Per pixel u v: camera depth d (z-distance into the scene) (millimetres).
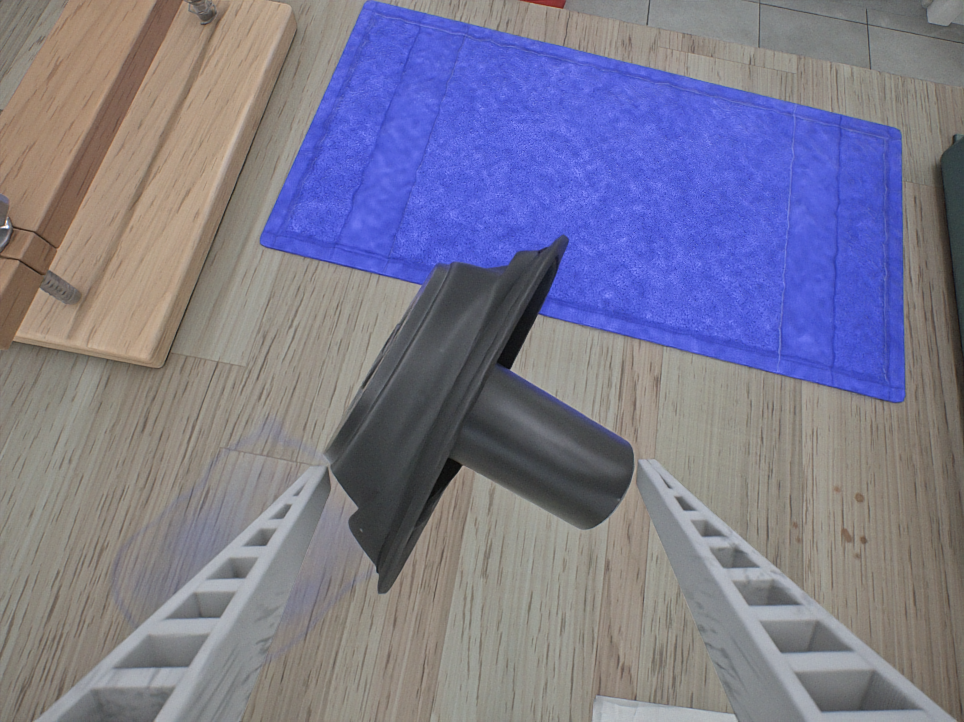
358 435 99
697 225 302
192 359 261
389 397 95
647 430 265
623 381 272
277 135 304
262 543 101
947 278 305
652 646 234
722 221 304
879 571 251
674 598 241
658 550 247
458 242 288
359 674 223
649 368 275
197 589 84
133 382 255
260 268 278
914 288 301
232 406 255
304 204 289
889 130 334
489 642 231
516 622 234
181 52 298
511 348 142
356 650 226
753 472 262
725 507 256
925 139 336
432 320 98
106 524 235
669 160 315
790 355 281
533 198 300
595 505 121
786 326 286
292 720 217
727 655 81
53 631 221
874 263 302
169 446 247
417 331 98
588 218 299
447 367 95
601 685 228
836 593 247
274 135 304
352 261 281
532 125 316
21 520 233
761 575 86
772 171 318
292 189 292
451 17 341
